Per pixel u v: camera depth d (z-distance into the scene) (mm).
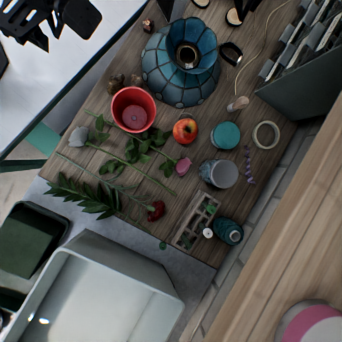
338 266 170
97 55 618
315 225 164
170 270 595
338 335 133
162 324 452
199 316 614
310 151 180
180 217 594
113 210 552
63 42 587
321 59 398
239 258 600
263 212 617
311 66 425
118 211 553
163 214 585
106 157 550
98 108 542
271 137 637
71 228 541
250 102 620
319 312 152
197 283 612
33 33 333
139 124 555
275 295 160
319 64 411
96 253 432
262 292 158
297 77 472
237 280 174
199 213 544
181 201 593
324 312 151
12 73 567
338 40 373
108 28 607
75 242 429
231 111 595
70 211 539
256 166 632
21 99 573
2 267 440
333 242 168
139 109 553
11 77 567
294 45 541
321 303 162
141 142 566
